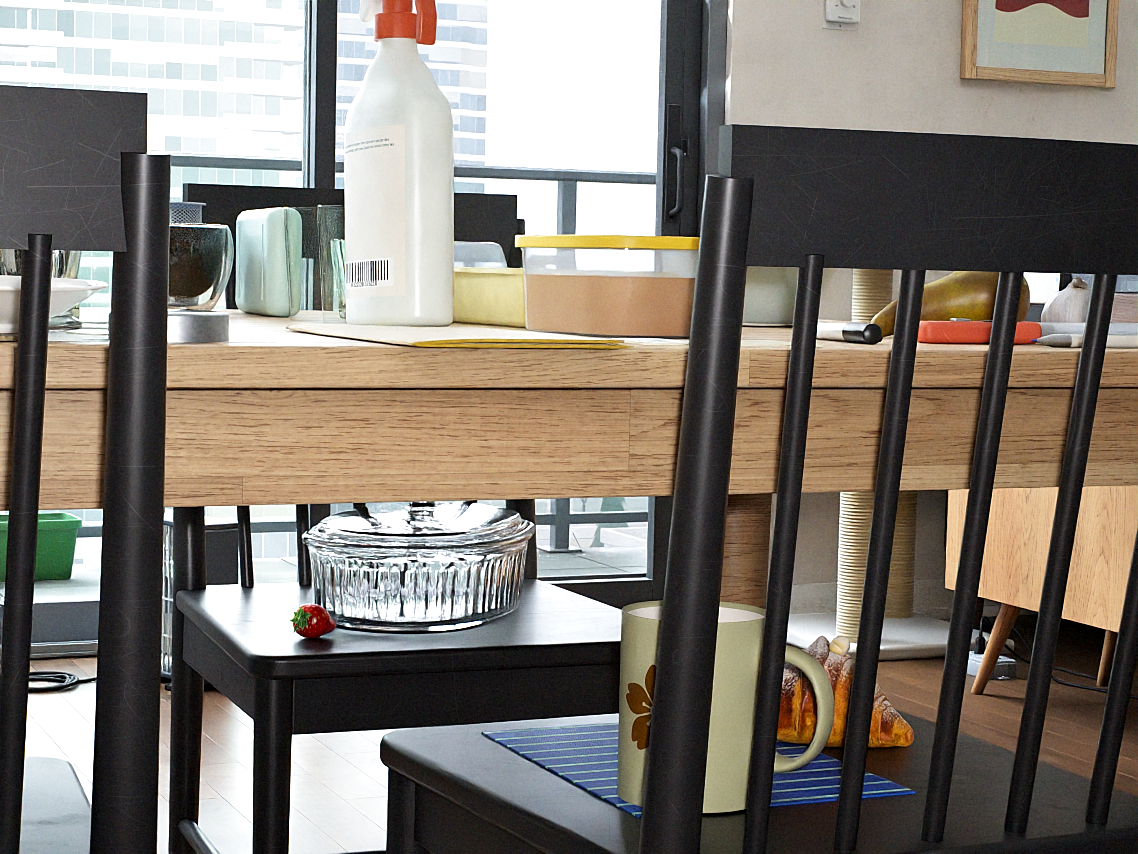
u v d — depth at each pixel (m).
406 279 1.568
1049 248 1.275
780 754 1.433
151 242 1.068
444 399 1.403
